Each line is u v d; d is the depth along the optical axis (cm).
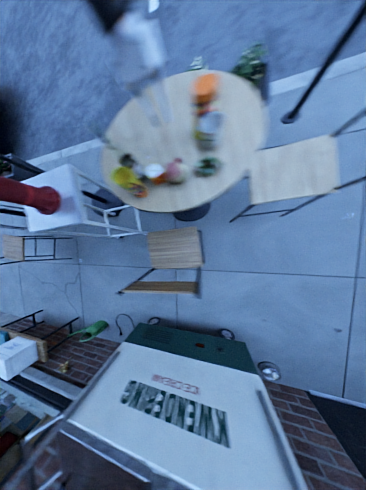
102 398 61.4
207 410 56.5
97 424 52.5
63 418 53.2
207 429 50.7
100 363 129.2
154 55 22.4
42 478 65.8
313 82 70.0
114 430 50.7
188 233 73.6
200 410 56.5
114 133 50.6
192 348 90.2
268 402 59.1
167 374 72.4
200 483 39.3
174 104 43.1
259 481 39.5
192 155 43.0
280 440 46.7
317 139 54.1
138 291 46.0
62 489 47.9
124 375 72.1
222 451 45.3
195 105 32.3
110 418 54.3
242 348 89.7
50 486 63.6
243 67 53.1
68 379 114.1
